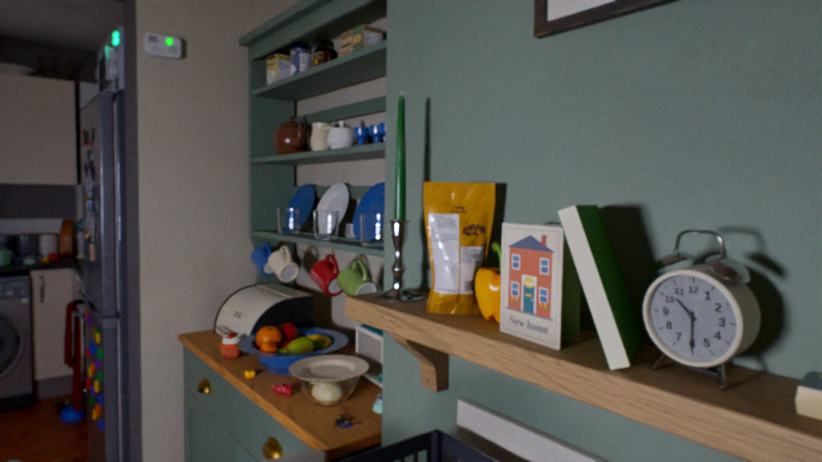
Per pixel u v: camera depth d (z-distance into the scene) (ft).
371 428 3.874
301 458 3.300
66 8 10.100
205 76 6.490
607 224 2.323
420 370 3.371
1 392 10.626
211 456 5.716
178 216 6.383
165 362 6.381
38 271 11.129
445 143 3.136
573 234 1.893
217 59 6.569
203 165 6.533
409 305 2.883
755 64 1.860
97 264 7.287
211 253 6.653
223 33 6.597
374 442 3.796
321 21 5.201
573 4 2.408
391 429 3.635
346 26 5.803
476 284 2.529
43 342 11.252
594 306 1.867
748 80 1.879
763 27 1.839
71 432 9.885
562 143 2.495
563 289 2.239
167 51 6.109
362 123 5.893
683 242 2.069
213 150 6.599
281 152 6.245
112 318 7.085
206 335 6.335
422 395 3.361
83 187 8.212
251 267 6.990
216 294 6.721
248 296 6.294
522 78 2.673
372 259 5.801
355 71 5.271
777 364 1.829
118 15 10.454
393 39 3.513
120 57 6.785
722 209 1.956
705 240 2.005
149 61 6.092
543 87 2.573
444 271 2.645
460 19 3.013
